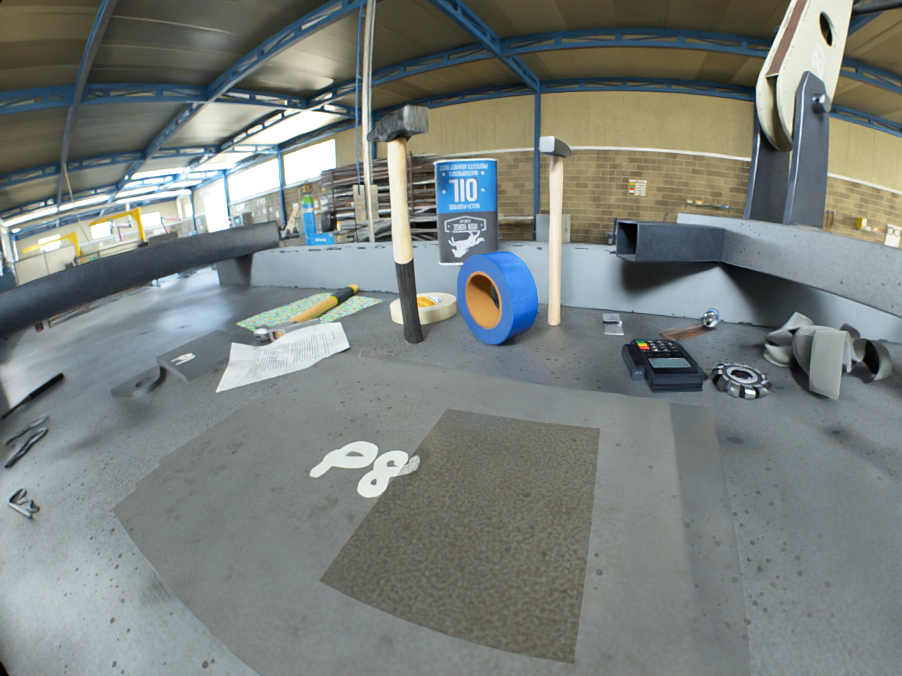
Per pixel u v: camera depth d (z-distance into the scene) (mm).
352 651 98
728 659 108
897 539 149
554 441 254
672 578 151
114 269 415
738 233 491
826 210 7650
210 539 126
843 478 218
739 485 230
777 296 548
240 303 711
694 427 293
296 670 81
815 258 370
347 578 133
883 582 124
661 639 119
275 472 193
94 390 253
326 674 84
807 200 402
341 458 219
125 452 180
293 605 110
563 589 141
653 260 483
